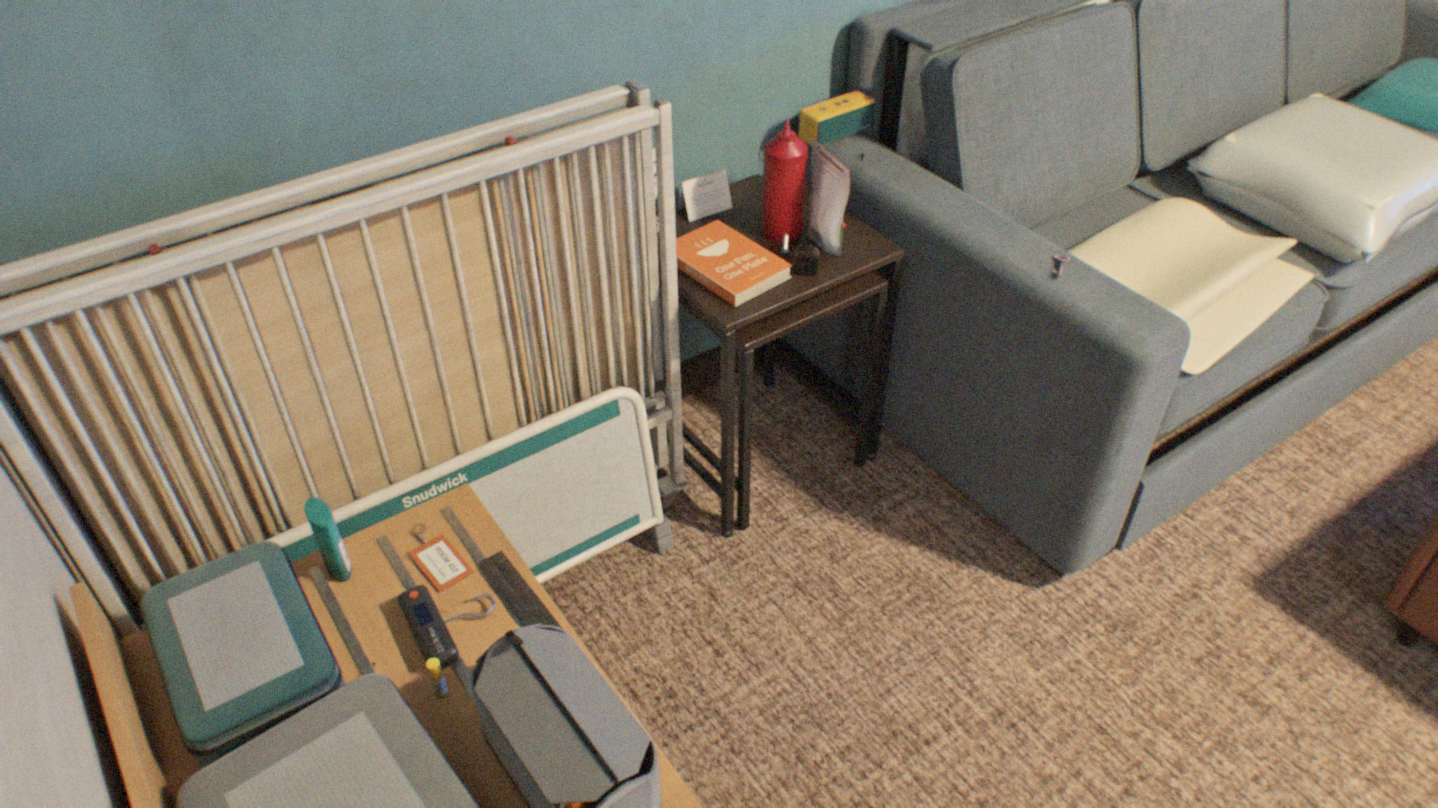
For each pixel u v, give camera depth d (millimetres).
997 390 1977
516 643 1204
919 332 2107
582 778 1104
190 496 1575
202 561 1627
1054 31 2111
